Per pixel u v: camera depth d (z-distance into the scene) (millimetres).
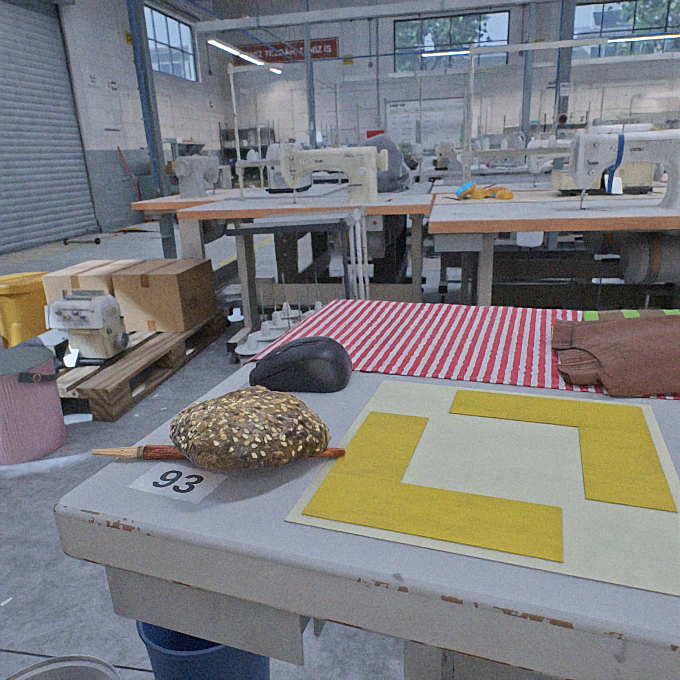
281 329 2395
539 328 679
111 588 403
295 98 12800
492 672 765
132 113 9432
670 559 295
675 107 11490
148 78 4072
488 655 284
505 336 654
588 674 268
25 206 6987
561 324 628
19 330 3050
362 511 345
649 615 263
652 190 2324
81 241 7313
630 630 256
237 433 362
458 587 285
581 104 11782
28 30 7050
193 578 341
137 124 9579
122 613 408
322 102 12720
